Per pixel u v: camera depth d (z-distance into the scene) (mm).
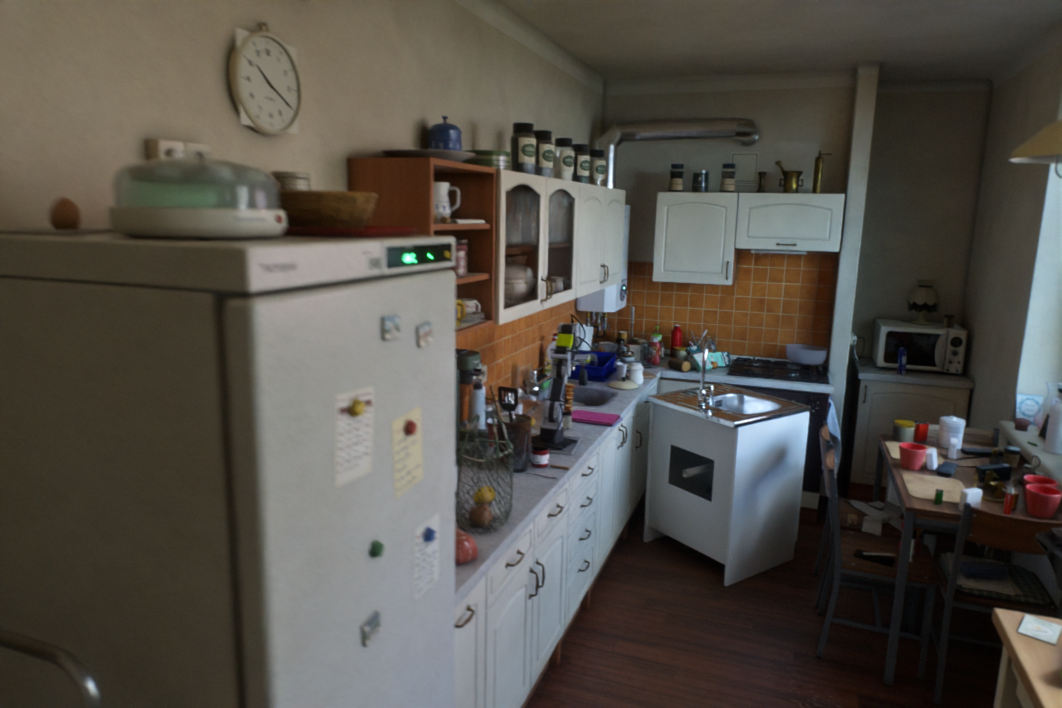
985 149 4577
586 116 4576
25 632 1191
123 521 1065
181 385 981
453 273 1454
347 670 1202
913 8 3086
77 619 1140
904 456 3102
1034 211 3515
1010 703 1802
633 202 4942
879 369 4655
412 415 1338
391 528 1301
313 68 2034
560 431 2957
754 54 4014
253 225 1059
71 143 1381
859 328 5023
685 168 4786
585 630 3174
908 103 4695
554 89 3961
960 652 3072
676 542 4052
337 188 2186
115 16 1446
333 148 2151
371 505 1230
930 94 4645
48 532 1129
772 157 4590
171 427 1000
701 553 3926
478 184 2598
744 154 4645
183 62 1612
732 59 4152
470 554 1953
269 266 945
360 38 2232
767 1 3031
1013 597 2655
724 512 3563
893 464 3167
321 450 1082
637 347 4603
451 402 1492
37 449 1105
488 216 2605
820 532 4223
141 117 1522
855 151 4244
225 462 985
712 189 4749
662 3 3091
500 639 2190
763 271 4719
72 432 1071
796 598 3481
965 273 4745
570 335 3108
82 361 1039
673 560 3839
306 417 1041
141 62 1511
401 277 1273
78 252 1006
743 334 4830
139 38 1501
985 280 4298
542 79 3771
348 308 1116
